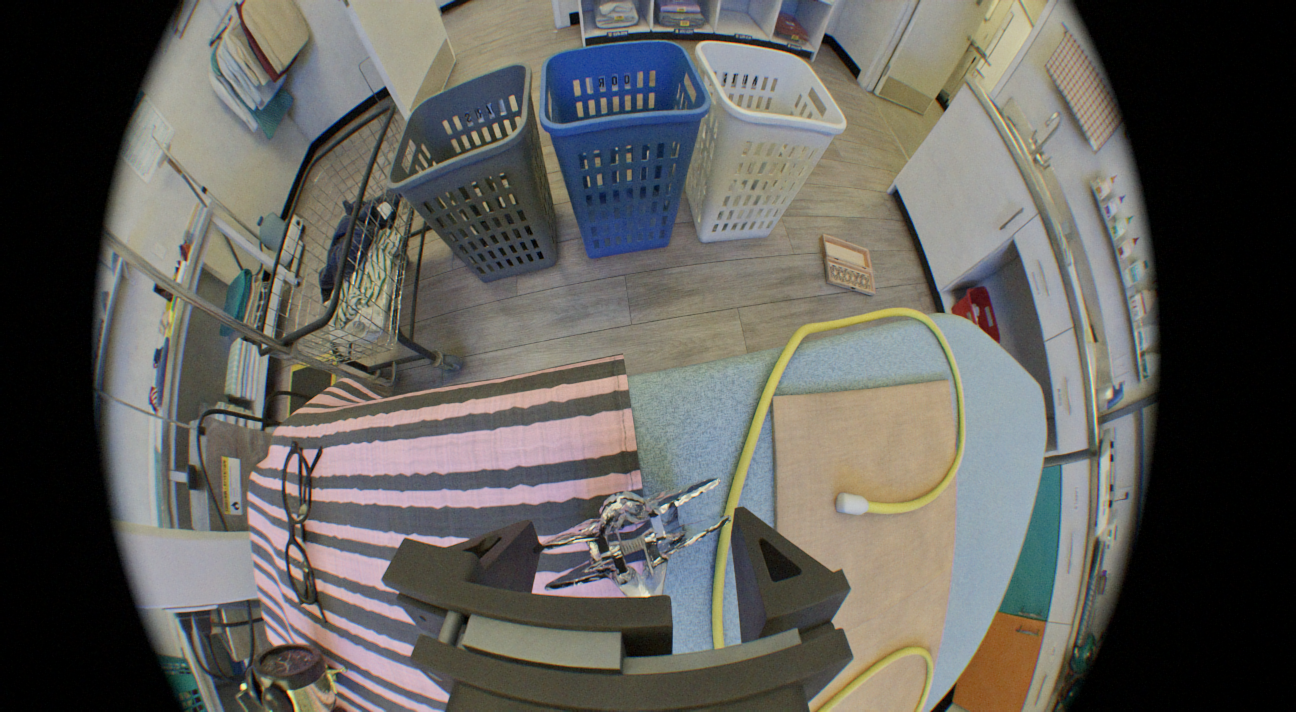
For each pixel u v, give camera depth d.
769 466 0.167
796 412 0.170
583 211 0.911
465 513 0.161
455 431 0.172
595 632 0.056
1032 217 0.370
